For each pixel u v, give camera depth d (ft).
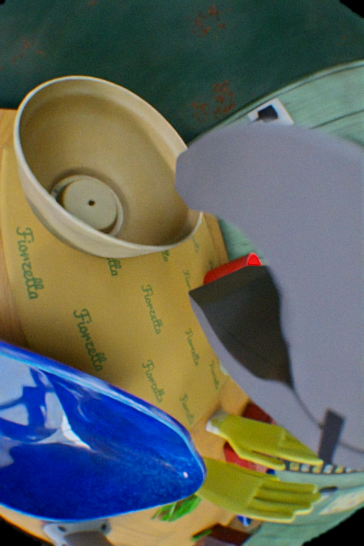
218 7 0.223
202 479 0.243
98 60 0.441
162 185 0.619
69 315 0.470
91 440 0.332
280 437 0.533
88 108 0.369
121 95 0.377
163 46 0.445
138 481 0.252
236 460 0.752
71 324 0.467
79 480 0.206
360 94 0.398
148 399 0.584
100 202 0.573
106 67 0.494
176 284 0.855
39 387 0.328
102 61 0.453
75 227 0.229
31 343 0.367
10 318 0.342
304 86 0.663
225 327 0.237
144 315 0.676
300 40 0.302
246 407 1.160
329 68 0.455
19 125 0.169
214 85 0.732
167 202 0.609
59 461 0.237
